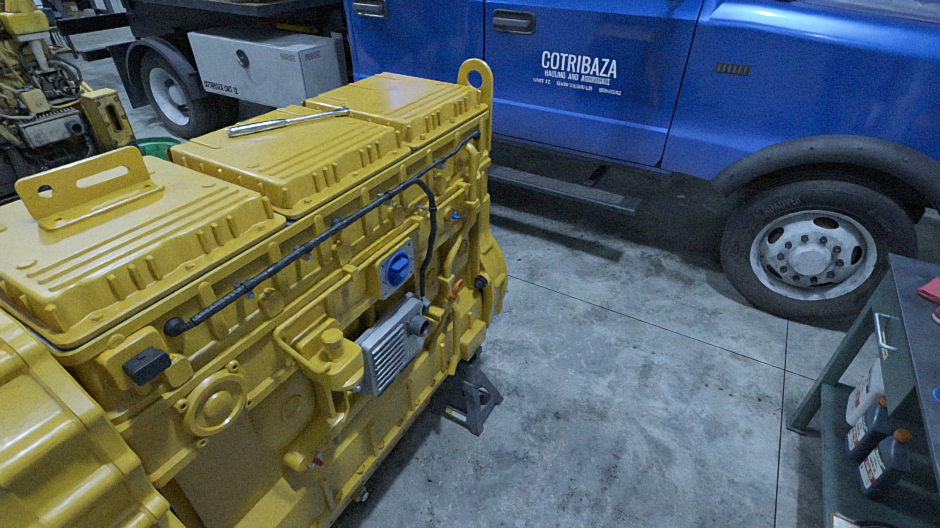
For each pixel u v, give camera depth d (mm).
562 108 2736
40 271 677
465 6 2695
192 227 781
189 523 996
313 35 3737
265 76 3596
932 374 1179
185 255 781
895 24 1907
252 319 896
